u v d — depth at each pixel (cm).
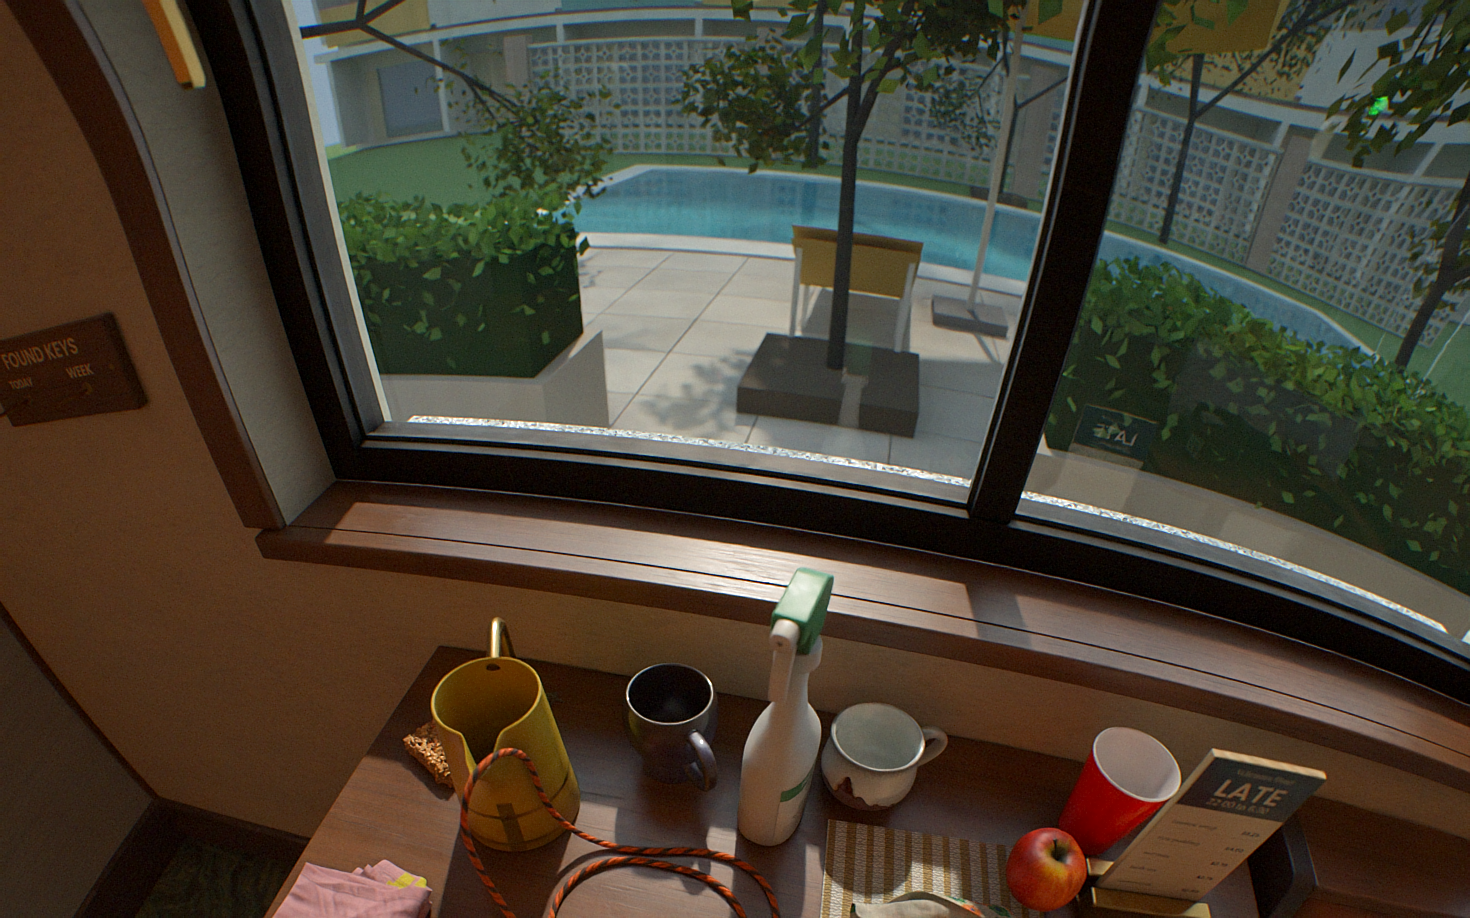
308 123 47.4
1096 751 60.1
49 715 112.2
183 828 151.7
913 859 63.0
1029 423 54.9
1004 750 71.5
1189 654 59.6
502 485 72.3
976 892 60.9
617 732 72.0
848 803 63.7
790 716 52.9
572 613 72.1
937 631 59.9
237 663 93.5
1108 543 62.2
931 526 65.0
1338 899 58.3
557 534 67.8
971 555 66.4
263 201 49.2
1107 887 57.8
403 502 72.0
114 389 55.9
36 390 56.5
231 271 51.3
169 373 55.8
